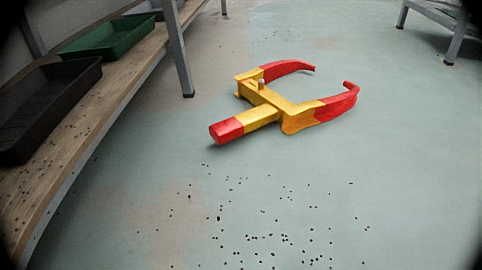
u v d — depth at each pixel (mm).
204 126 814
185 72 882
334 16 1815
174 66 1210
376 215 526
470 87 943
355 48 1282
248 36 1501
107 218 558
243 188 608
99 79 603
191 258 480
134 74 614
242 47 1357
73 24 1070
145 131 811
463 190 550
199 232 524
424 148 675
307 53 1245
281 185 608
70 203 594
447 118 779
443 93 905
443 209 518
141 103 953
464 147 666
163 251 493
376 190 578
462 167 608
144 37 864
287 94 941
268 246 492
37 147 399
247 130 716
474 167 602
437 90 924
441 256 436
